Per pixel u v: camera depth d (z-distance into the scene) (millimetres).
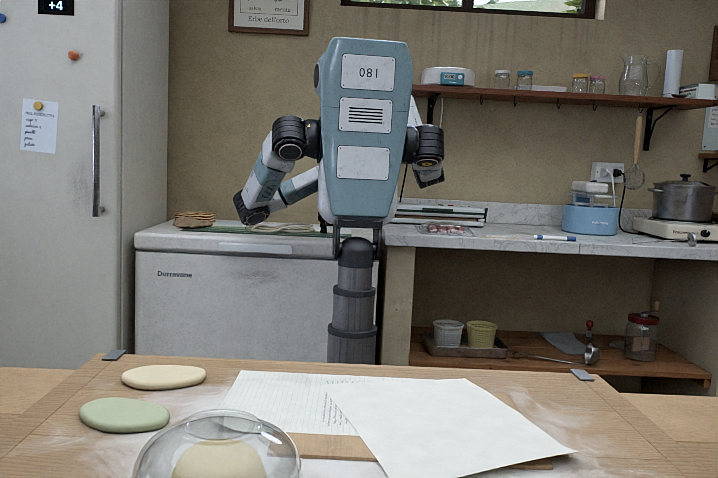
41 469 623
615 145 2782
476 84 2741
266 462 659
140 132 2283
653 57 2738
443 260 2833
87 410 735
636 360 2489
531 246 2221
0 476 606
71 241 2084
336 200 1774
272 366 957
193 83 2725
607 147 2782
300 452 675
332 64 1721
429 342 2586
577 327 2879
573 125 2768
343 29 2705
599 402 875
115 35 2009
